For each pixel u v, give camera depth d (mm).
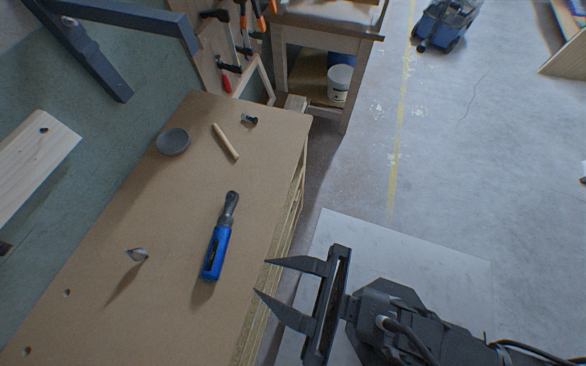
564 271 1324
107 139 559
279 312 285
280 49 1298
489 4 2649
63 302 497
